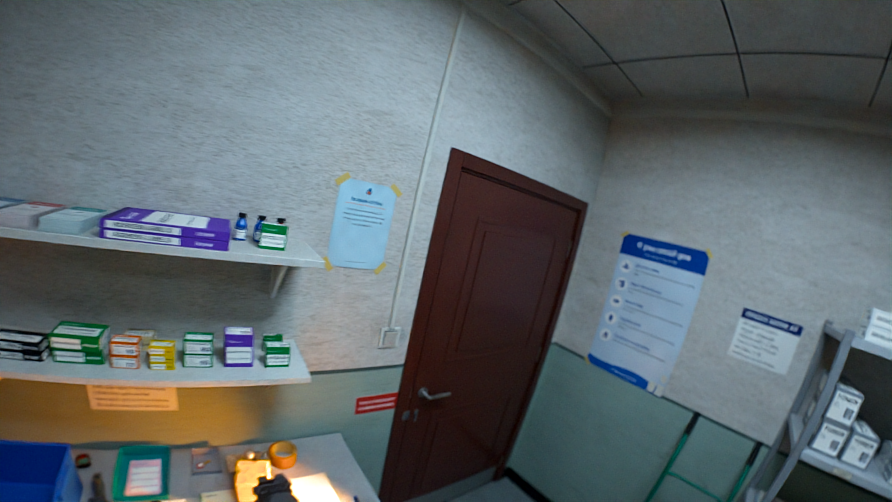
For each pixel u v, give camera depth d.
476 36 1.149
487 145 1.316
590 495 1.643
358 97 0.961
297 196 0.932
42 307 0.518
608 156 1.839
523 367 1.881
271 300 0.954
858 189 0.792
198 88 0.683
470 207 1.343
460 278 1.404
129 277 0.678
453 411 1.605
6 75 0.335
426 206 1.217
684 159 1.470
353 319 1.147
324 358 1.111
